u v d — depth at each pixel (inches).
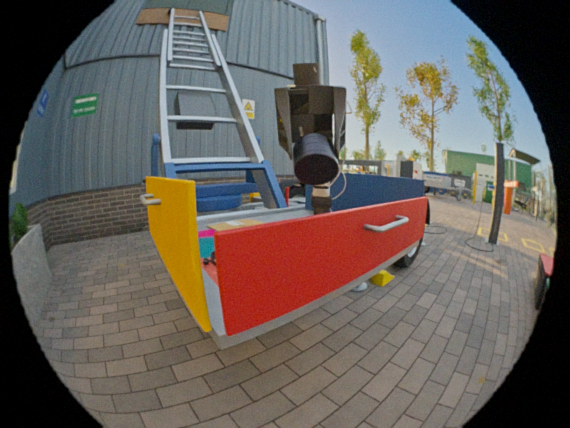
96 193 82.53
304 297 14.75
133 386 21.12
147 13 66.18
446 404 16.41
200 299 11.19
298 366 30.75
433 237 96.44
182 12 79.60
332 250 15.64
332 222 15.07
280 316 14.60
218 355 32.31
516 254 62.27
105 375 20.59
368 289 54.45
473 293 44.10
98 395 15.39
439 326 35.47
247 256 11.40
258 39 116.87
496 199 76.08
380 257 20.91
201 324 11.89
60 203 69.13
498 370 15.62
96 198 82.92
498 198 74.96
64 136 63.48
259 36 116.41
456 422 10.80
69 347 21.67
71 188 72.53
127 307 41.12
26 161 33.74
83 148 73.15
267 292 12.65
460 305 40.63
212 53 66.03
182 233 11.56
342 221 15.76
